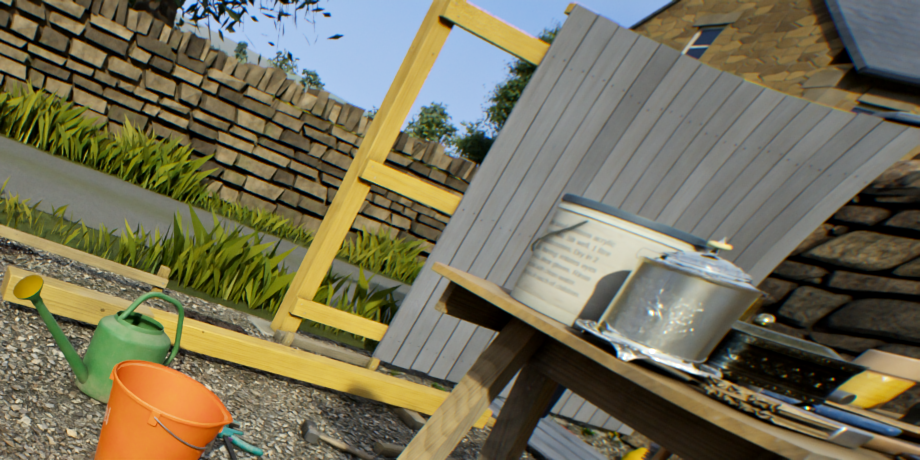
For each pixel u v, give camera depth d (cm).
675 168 380.1
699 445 118.5
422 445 158.2
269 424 261.5
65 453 187.4
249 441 235.2
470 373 154.8
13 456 176.5
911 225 397.9
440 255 373.0
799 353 119.3
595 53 341.3
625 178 376.3
